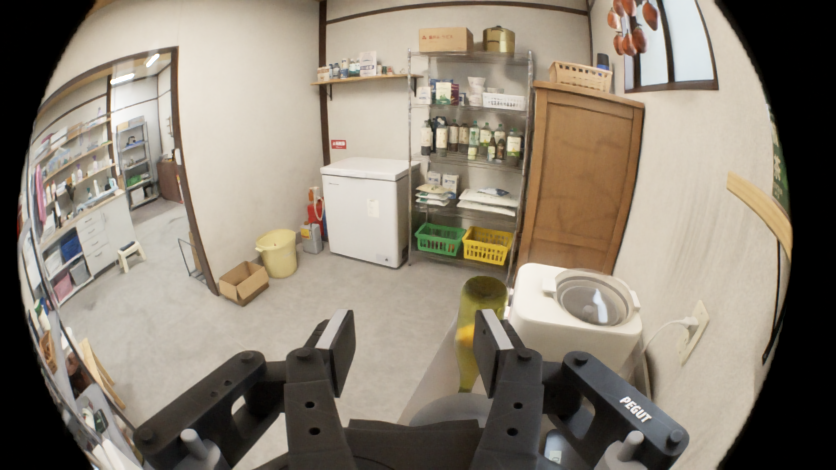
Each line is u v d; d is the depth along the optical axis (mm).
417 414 453
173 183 4410
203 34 1471
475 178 2585
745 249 210
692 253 420
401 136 2720
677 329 421
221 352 1653
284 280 2468
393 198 2323
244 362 80
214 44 1604
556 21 1708
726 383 169
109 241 2363
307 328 1947
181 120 1592
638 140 805
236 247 2336
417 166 2586
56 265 1475
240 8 1654
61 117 1245
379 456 51
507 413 55
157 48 1164
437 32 1828
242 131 2147
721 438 93
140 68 3264
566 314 486
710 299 312
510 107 1828
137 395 1118
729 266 261
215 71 1717
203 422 52
